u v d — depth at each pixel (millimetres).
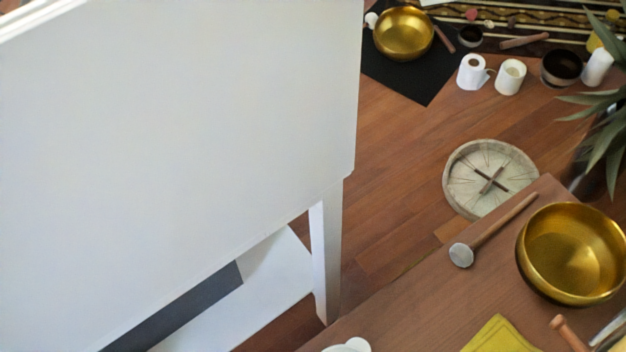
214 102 658
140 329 1394
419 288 1151
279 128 780
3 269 638
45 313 747
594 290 1111
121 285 814
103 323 858
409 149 2077
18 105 501
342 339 1104
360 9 706
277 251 1636
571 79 2116
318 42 699
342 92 815
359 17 716
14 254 632
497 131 2108
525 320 1116
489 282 1155
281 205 947
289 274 1601
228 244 928
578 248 1159
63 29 477
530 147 2071
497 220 1222
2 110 495
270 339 1749
